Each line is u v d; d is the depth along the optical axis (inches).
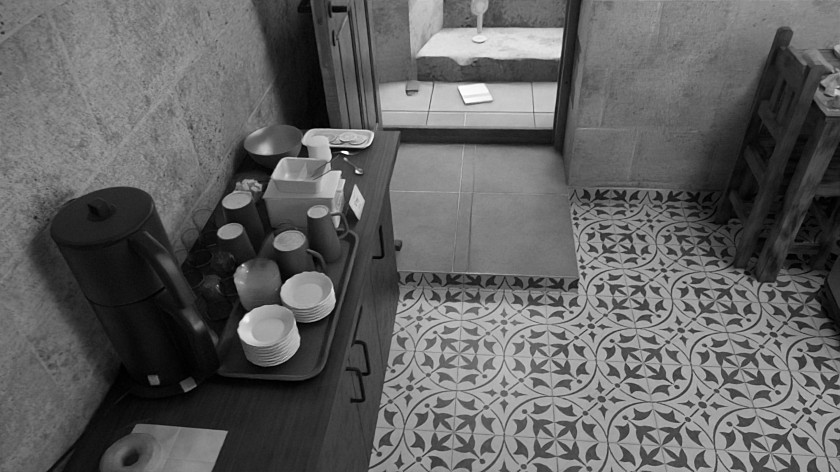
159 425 45.09
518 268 98.08
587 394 83.52
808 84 79.62
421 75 141.44
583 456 76.64
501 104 132.23
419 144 127.82
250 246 57.09
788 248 93.06
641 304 95.60
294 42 90.54
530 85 138.33
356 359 63.56
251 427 44.64
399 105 133.91
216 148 65.81
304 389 46.98
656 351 88.54
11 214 37.73
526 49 138.99
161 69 54.30
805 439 77.06
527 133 124.51
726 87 99.07
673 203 113.96
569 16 106.87
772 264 95.36
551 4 142.98
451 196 113.53
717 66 97.04
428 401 83.79
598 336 91.12
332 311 52.61
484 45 141.04
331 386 47.08
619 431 79.06
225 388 47.37
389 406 83.46
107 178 47.14
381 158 71.18
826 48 93.52
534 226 105.88
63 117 42.03
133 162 50.47
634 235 108.09
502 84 139.31
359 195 64.02
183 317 41.68
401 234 105.82
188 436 44.28
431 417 81.86
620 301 96.28
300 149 70.46
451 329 93.43
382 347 79.80
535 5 143.50
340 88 82.19
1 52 36.55
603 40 96.17
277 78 83.97
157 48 53.49
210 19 63.42
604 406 81.98
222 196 66.81
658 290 97.72
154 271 41.15
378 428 80.95
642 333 91.19
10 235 37.71
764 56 95.25
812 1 89.41
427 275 98.98
